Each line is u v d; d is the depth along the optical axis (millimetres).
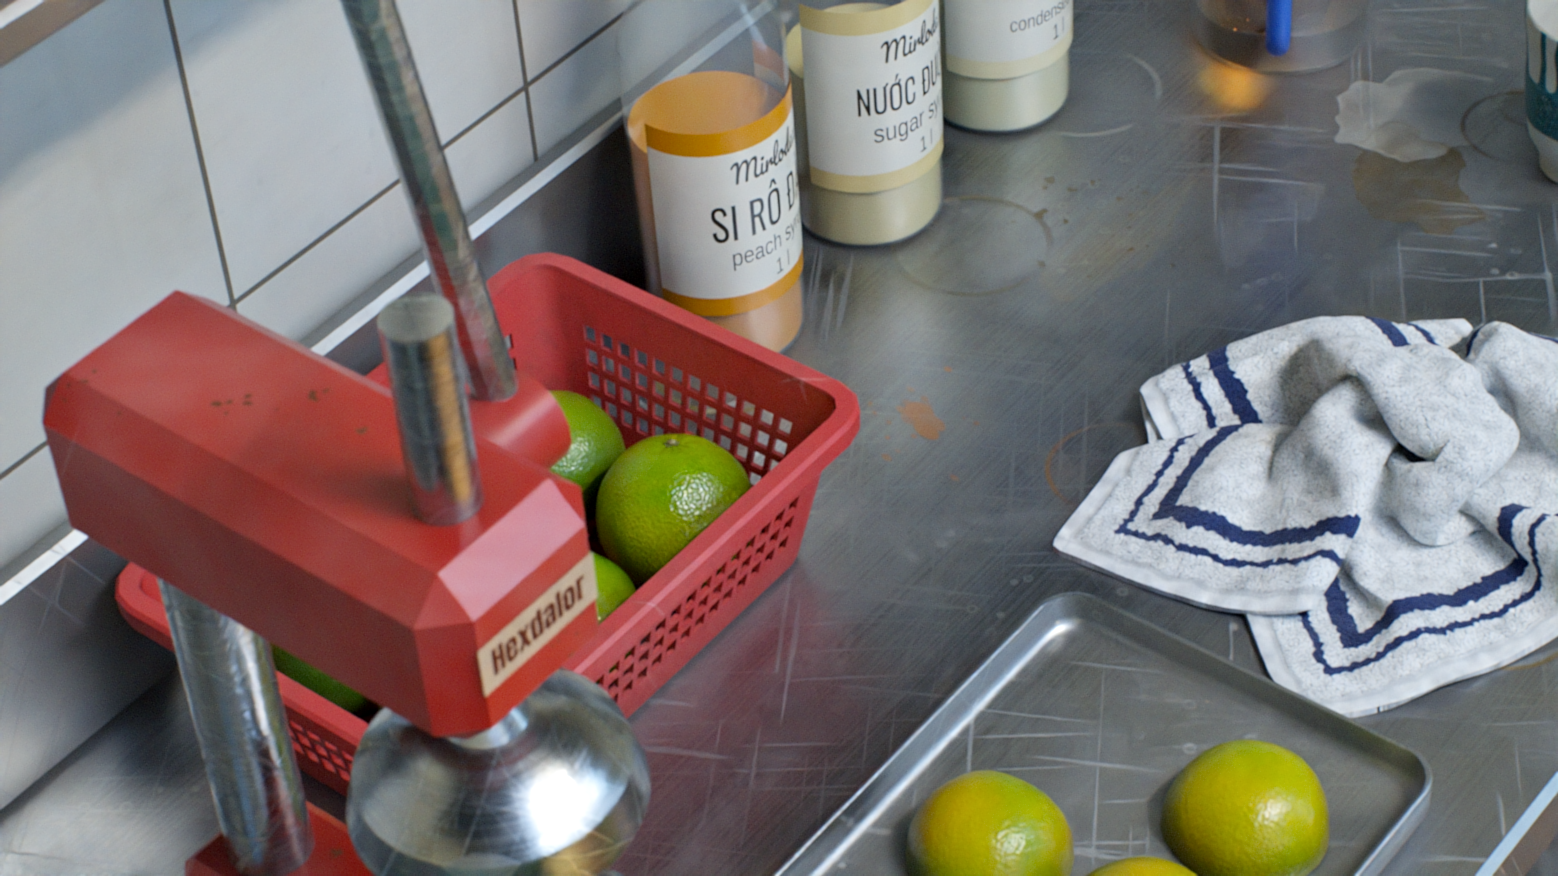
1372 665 1460
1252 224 1714
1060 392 1623
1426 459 1506
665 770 1450
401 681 944
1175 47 1838
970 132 1790
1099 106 1800
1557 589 1480
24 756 1450
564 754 994
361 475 954
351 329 1524
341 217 1512
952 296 1685
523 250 1607
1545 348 1555
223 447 967
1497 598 1490
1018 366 1640
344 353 1525
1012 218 1731
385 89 939
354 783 1009
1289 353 1582
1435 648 1458
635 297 1556
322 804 1447
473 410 996
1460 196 1721
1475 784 1414
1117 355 1642
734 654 1501
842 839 1403
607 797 996
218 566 977
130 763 1473
